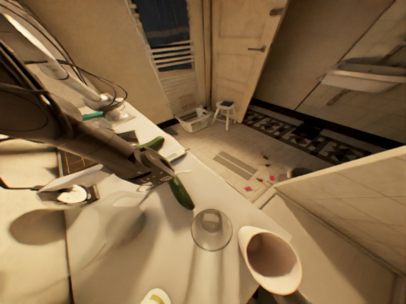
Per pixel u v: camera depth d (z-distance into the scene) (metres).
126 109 0.658
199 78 1.512
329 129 1.662
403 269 0.640
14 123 0.102
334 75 0.995
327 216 0.785
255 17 0.880
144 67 1.077
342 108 1.413
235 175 1.206
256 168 1.247
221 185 0.323
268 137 1.600
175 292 0.194
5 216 0.211
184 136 1.673
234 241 0.237
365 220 0.591
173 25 0.908
